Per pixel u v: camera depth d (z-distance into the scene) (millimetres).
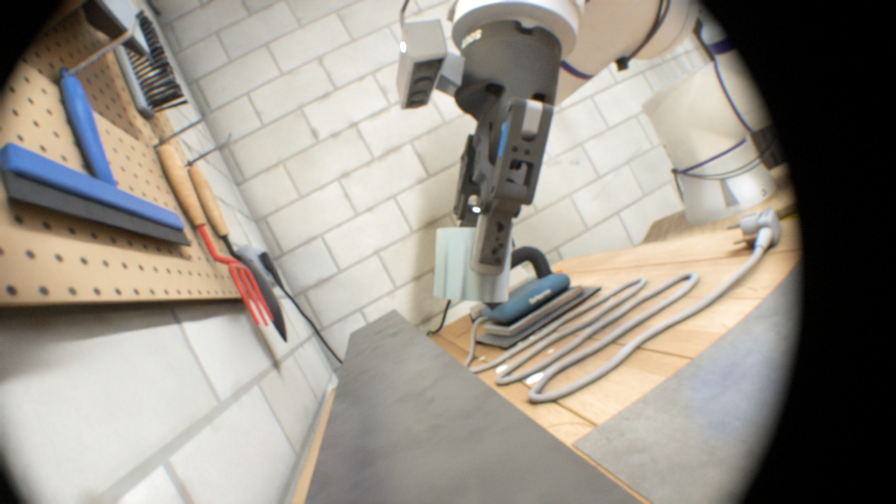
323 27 1114
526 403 321
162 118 600
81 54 379
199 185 574
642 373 264
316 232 1092
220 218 580
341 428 174
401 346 294
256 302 495
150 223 352
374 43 1118
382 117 1111
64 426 189
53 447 175
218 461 324
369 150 1106
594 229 1128
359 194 1101
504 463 85
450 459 99
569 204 1127
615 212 1133
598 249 1126
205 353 408
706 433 172
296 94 1103
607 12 278
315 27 1113
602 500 59
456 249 254
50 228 226
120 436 229
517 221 1118
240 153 1090
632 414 225
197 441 310
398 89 297
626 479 178
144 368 292
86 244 259
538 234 1119
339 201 1098
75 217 259
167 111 729
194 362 375
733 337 229
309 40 1110
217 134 1089
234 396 422
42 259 207
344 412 198
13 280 177
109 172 306
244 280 494
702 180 658
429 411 140
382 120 1111
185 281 400
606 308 412
